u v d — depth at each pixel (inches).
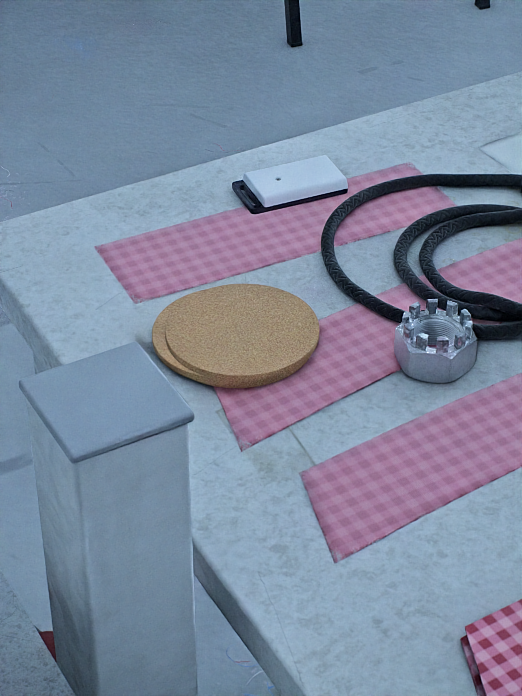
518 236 44.63
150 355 40.33
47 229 44.81
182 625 32.59
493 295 41.07
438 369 39.09
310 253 43.86
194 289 42.57
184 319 40.52
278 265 43.47
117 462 28.98
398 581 34.20
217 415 38.50
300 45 120.58
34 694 28.66
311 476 36.69
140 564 30.87
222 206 45.78
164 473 29.77
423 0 126.84
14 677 28.96
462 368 39.45
